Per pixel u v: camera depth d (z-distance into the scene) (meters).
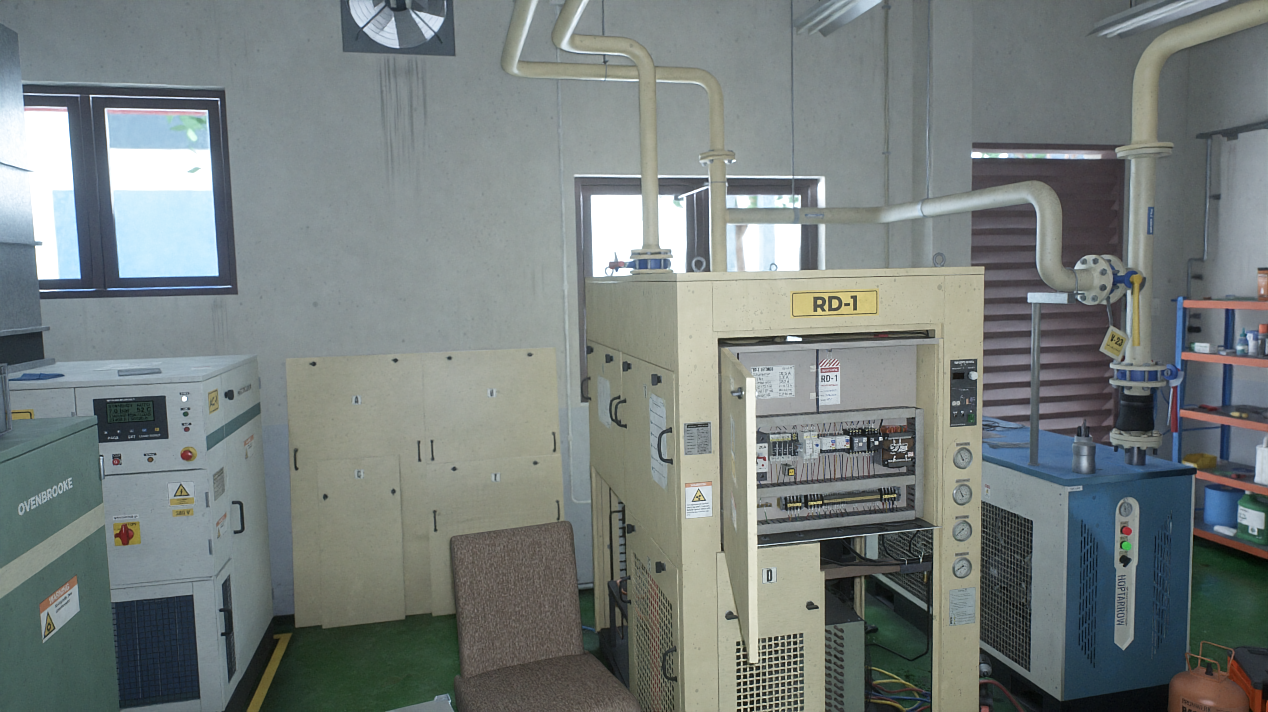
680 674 2.591
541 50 4.729
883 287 2.602
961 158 5.146
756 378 2.655
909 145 5.309
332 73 4.482
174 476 3.213
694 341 2.472
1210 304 5.206
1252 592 4.646
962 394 2.696
